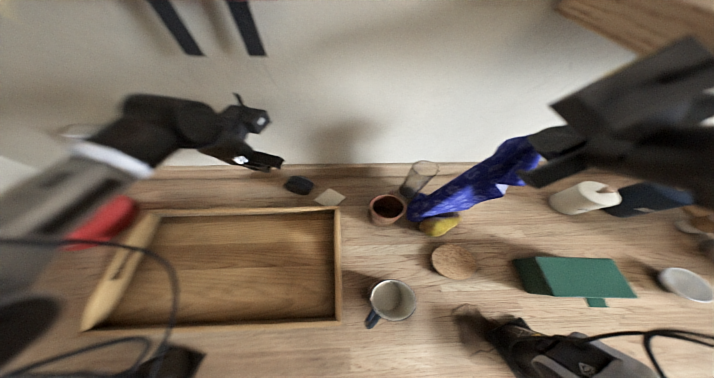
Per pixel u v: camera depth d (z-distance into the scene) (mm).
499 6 255
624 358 272
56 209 156
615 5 201
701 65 116
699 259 514
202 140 249
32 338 148
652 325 430
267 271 467
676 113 143
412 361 388
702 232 533
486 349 401
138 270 462
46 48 283
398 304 435
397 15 260
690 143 135
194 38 277
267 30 271
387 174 638
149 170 207
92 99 363
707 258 516
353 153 552
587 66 335
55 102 367
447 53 308
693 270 498
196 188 603
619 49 310
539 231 548
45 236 155
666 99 135
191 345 394
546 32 285
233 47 290
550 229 552
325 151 539
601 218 575
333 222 541
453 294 456
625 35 195
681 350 407
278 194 597
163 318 411
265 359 385
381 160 591
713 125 137
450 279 474
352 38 284
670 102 135
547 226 557
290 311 423
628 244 533
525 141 295
